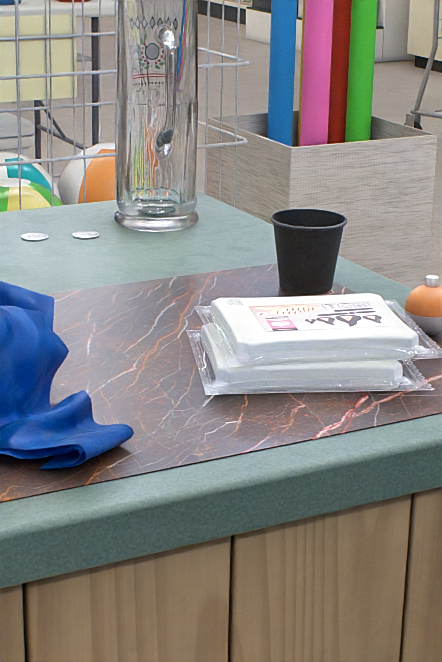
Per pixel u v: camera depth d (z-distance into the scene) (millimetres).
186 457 813
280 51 3357
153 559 798
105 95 7363
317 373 913
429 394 915
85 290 1114
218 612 833
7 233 1277
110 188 3226
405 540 888
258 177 3212
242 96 7418
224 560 823
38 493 763
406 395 913
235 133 2988
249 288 1128
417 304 1009
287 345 911
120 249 1233
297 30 9099
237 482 787
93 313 1060
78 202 3245
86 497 762
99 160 3253
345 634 888
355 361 923
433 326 1010
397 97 7498
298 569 853
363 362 921
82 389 911
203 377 936
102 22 10464
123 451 819
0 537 723
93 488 773
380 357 926
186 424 859
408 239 3298
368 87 3398
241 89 7635
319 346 915
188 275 1159
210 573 821
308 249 1099
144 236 1276
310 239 1095
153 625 812
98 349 984
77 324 1035
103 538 753
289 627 863
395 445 838
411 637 917
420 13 8404
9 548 727
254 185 3234
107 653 803
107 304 1081
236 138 3067
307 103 3097
